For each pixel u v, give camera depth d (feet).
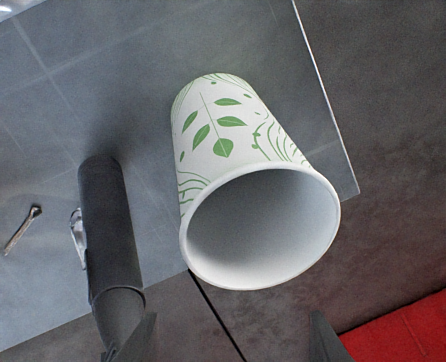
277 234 1.328
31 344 5.592
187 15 1.335
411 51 4.752
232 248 1.318
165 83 1.407
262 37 1.393
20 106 1.371
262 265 1.294
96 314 1.173
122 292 1.178
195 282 5.599
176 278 5.504
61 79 1.357
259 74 1.439
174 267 1.695
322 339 0.608
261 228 1.351
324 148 1.582
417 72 4.860
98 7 1.290
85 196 1.383
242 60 1.413
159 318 5.719
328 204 1.222
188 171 1.215
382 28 4.606
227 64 1.411
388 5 4.519
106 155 1.475
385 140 5.144
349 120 4.975
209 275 1.235
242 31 1.377
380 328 6.131
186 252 1.180
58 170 1.472
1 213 1.505
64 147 1.444
